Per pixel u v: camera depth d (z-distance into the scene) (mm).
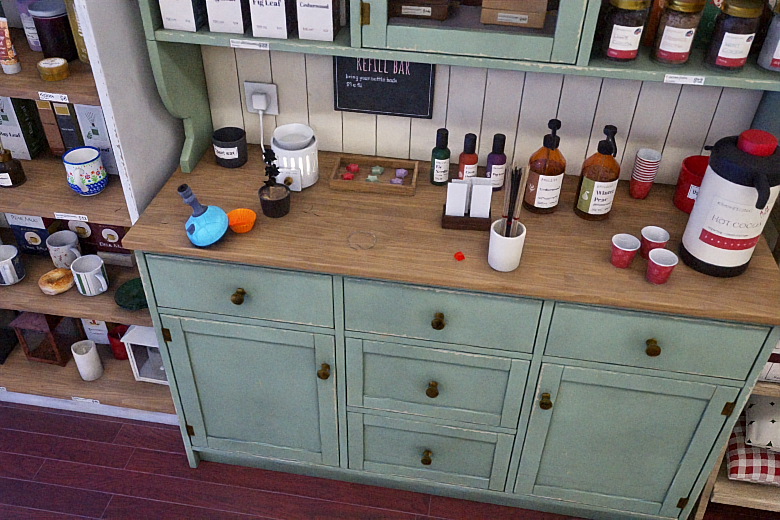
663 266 1419
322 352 1687
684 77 1377
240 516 1963
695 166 1688
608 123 1692
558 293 1437
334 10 1448
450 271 1477
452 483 1928
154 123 1698
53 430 2181
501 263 1465
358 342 1646
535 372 1615
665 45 1375
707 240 1444
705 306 1407
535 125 1725
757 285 1463
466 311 1534
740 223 1391
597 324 1498
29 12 1550
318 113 1798
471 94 1701
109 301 1957
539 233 1591
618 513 1893
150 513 1966
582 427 1716
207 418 1933
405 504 2003
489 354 1603
